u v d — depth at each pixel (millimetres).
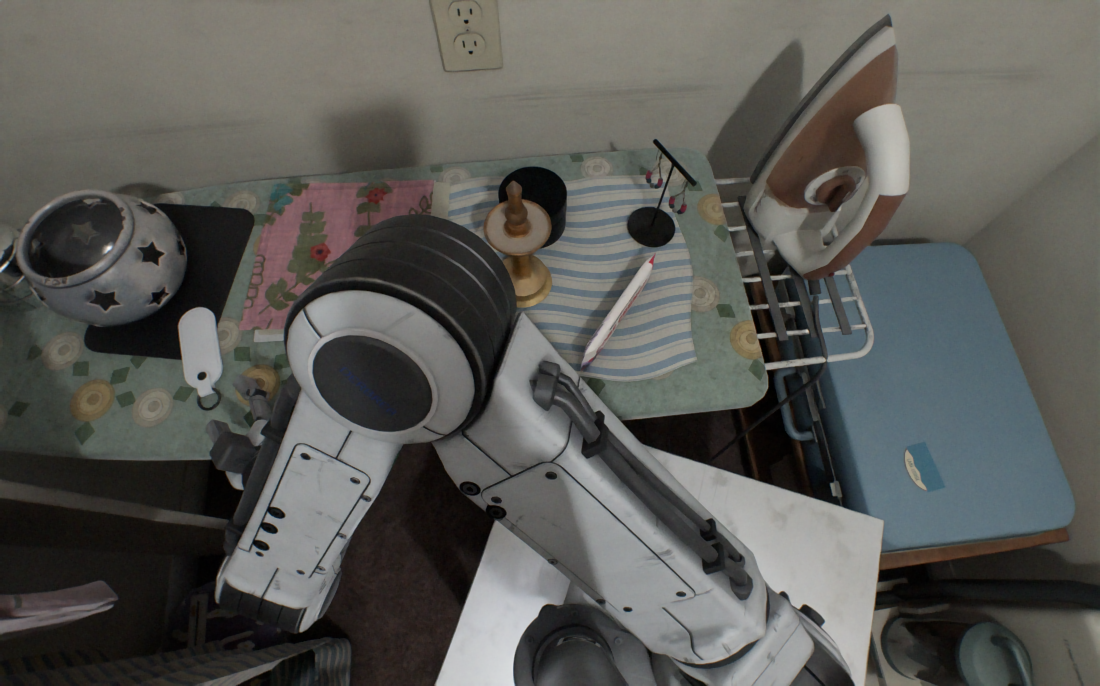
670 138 790
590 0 579
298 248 647
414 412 172
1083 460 944
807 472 1010
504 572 602
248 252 649
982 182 967
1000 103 783
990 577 1176
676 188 698
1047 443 864
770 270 1202
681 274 647
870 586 603
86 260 606
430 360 163
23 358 590
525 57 638
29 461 916
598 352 588
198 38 565
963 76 728
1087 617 792
